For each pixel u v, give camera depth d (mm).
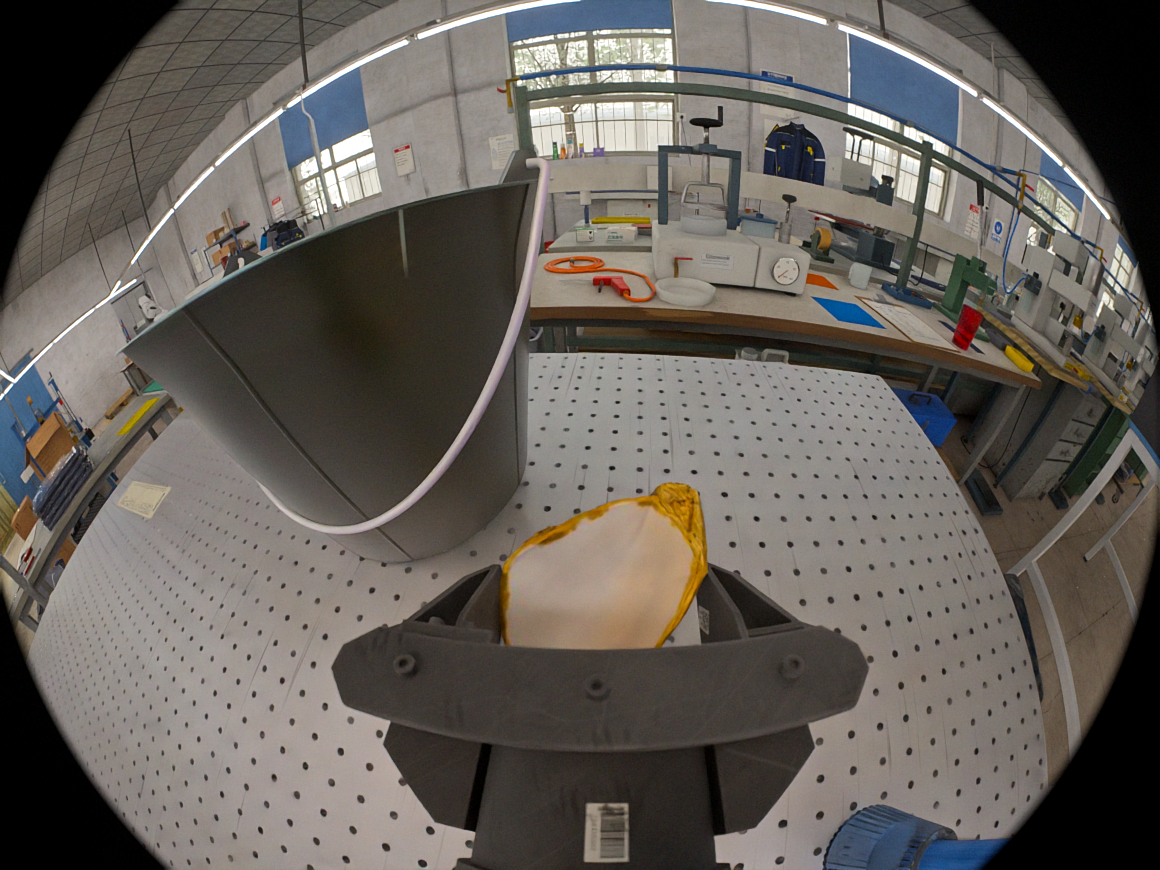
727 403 381
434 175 3342
